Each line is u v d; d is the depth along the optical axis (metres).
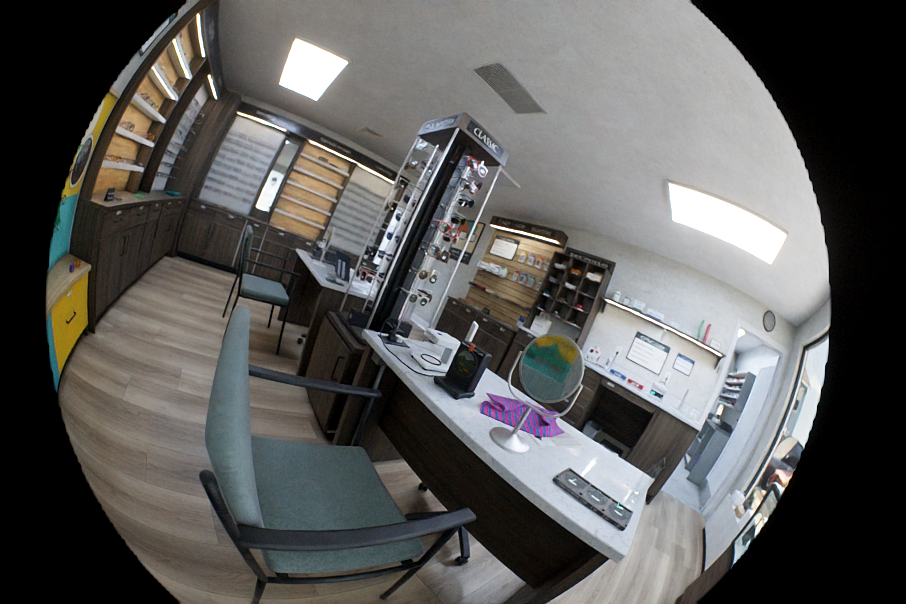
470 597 0.646
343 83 1.990
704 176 1.012
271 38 1.149
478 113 1.949
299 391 1.713
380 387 1.245
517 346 3.455
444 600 0.611
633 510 0.455
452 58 1.314
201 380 1.174
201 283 2.295
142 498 0.286
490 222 4.505
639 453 1.854
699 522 1.082
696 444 2.915
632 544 1.014
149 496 0.330
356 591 0.548
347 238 4.377
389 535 0.352
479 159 1.533
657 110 0.864
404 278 1.523
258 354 1.838
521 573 0.582
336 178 3.884
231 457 0.210
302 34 1.158
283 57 1.503
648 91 0.782
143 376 0.803
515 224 4.125
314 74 1.813
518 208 4.025
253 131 2.781
